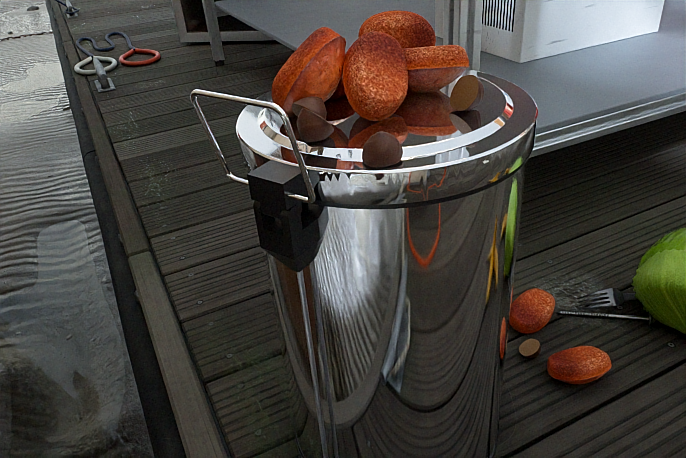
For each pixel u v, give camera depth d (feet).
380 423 1.740
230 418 2.396
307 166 1.315
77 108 6.942
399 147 1.278
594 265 3.101
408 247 1.388
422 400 1.685
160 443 2.596
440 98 1.588
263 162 1.405
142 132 5.422
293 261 1.381
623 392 2.374
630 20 4.080
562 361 2.356
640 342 2.581
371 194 1.295
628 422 2.225
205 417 2.409
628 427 2.205
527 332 2.652
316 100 1.408
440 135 1.364
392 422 1.731
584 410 2.296
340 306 1.525
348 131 1.432
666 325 2.571
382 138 1.262
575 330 2.680
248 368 2.638
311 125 1.341
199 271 3.348
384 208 1.317
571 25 3.871
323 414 1.835
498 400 1.979
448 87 1.663
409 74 1.564
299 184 1.300
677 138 4.389
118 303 3.589
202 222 3.861
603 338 2.621
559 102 3.156
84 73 7.354
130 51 8.101
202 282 3.251
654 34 4.187
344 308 1.524
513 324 2.662
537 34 3.783
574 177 3.979
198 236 3.689
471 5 2.412
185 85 6.650
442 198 1.319
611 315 2.701
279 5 6.426
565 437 2.189
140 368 3.018
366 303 1.492
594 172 4.019
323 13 5.833
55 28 11.653
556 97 3.226
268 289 3.150
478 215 1.405
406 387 1.649
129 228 3.854
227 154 4.801
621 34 4.106
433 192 1.299
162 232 3.771
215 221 3.840
